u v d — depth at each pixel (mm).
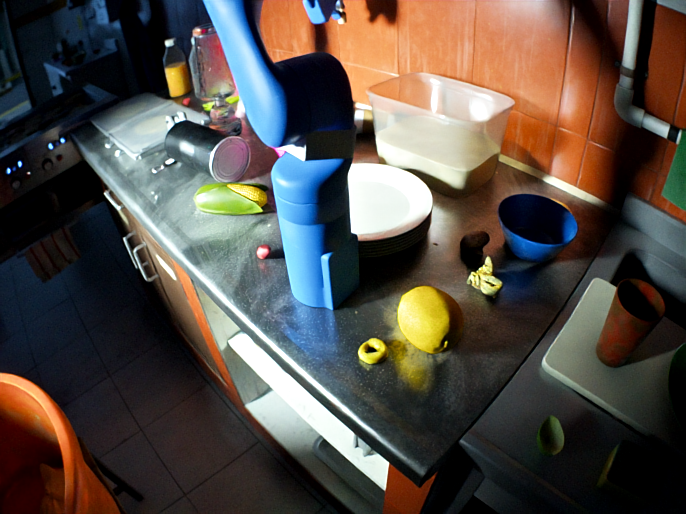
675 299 621
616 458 357
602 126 668
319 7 777
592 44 594
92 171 1845
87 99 1626
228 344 1143
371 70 1044
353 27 1002
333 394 502
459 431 450
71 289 2019
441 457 430
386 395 496
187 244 735
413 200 720
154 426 1427
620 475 341
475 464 438
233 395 1358
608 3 522
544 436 418
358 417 477
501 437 437
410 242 658
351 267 593
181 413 1471
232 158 857
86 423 1425
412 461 429
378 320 584
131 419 1448
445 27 814
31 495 793
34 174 1350
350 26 1007
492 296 600
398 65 972
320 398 518
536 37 674
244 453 1348
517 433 438
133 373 1611
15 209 1628
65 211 1591
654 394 425
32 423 770
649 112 574
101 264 2155
